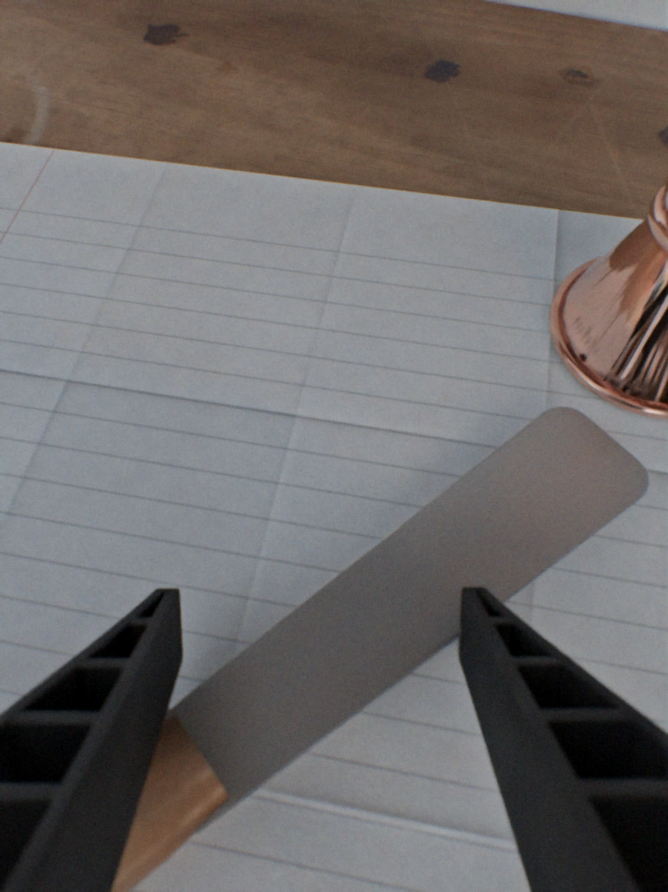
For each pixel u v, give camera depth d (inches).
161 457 6.36
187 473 6.28
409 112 8.72
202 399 6.66
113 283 7.38
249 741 4.84
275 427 6.50
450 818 4.94
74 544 5.96
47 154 8.37
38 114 8.78
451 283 7.32
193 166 8.24
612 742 3.60
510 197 7.97
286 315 7.14
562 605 5.66
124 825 3.73
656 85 8.92
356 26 9.62
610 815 3.05
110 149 8.45
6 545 5.97
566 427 6.16
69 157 8.34
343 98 8.87
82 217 7.85
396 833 4.90
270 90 8.96
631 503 5.80
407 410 6.57
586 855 2.77
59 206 7.94
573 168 8.20
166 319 7.13
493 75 9.06
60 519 6.08
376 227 7.73
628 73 9.05
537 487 5.86
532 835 3.47
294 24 9.66
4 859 3.05
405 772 5.08
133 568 5.85
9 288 7.36
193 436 6.46
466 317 7.10
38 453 6.40
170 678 4.87
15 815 3.00
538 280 7.33
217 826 4.93
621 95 8.83
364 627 5.25
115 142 8.51
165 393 6.70
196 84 9.04
